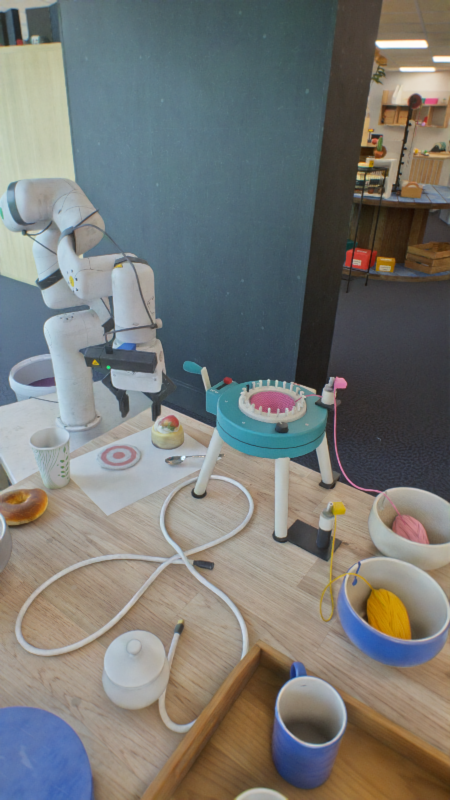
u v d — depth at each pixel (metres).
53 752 0.539
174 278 2.495
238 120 1.979
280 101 1.853
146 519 0.976
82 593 0.823
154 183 2.346
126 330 0.861
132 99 2.241
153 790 0.534
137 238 2.542
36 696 0.677
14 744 0.544
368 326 4.009
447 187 5.904
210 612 0.798
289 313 2.175
